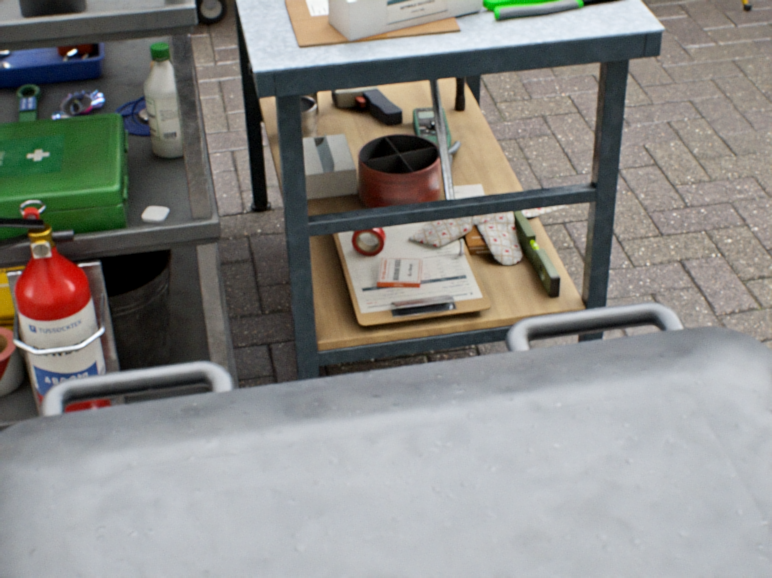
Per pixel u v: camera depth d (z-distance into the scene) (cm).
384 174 239.9
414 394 86.2
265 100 287.1
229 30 383.9
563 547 74.8
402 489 79.0
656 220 294.5
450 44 185.8
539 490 78.6
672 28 378.3
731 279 275.1
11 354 220.0
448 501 78.0
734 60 360.5
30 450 83.2
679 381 86.5
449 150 262.6
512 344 95.9
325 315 221.7
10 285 196.9
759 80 350.2
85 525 76.8
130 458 81.5
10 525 78.0
